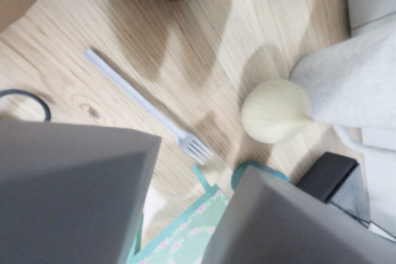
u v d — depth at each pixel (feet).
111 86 0.375
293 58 0.594
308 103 0.395
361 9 0.613
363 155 1.127
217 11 0.431
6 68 0.297
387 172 1.069
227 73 0.495
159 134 0.456
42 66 0.317
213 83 0.484
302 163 0.818
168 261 0.347
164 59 0.407
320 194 0.685
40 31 0.302
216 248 0.167
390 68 0.337
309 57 0.559
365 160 1.142
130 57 0.375
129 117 0.410
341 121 0.495
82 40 0.331
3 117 0.313
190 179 0.545
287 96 0.382
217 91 0.497
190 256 0.373
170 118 0.457
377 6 0.576
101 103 0.376
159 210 0.526
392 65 0.334
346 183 0.682
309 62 0.538
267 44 0.528
